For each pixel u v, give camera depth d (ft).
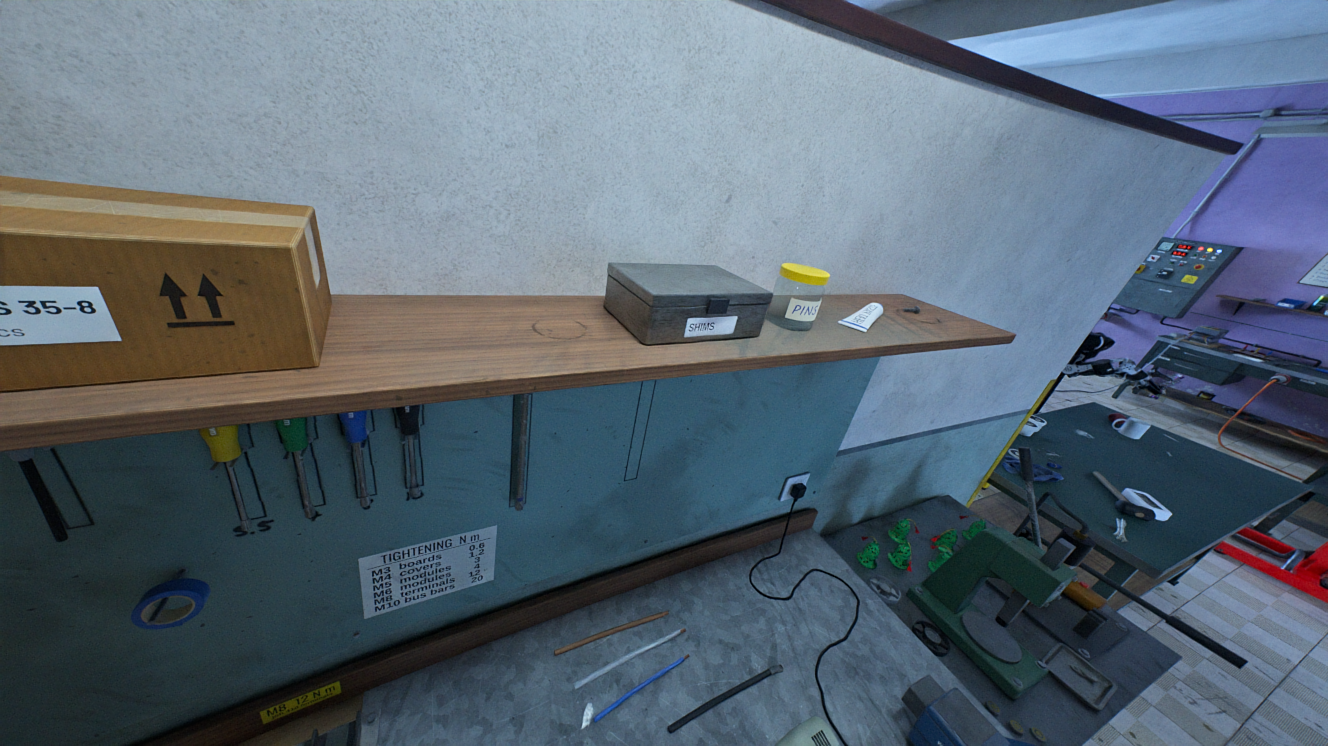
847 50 2.253
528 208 1.921
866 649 3.448
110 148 1.370
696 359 1.726
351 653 2.675
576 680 2.928
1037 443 7.629
